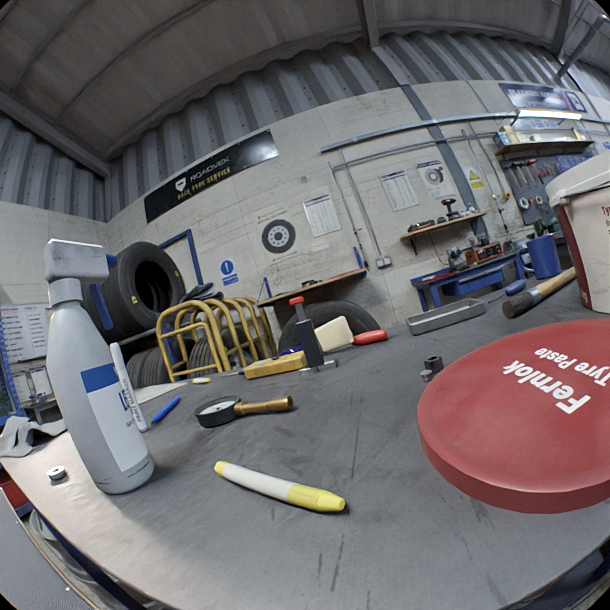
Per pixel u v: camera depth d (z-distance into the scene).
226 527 0.105
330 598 0.050
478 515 0.066
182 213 2.877
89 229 2.847
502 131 1.835
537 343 0.164
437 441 0.116
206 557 0.080
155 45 1.771
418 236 2.343
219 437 0.246
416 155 2.290
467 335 0.316
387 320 2.446
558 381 0.102
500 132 1.843
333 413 0.238
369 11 1.645
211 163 2.758
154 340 3.044
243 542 0.092
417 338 0.407
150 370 1.973
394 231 2.391
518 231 2.082
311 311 2.267
